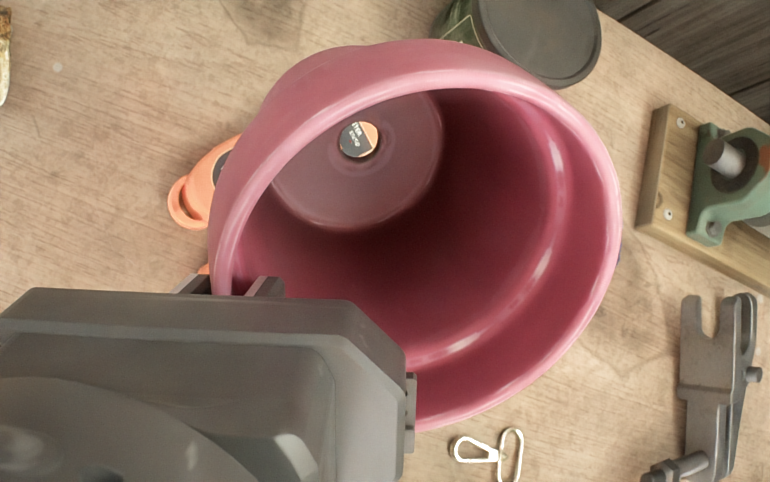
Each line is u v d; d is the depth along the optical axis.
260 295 0.234
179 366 0.163
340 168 0.345
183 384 0.155
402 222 0.360
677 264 0.651
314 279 0.324
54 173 0.439
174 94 0.479
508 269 0.309
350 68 0.222
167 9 0.485
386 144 0.345
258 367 0.164
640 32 0.817
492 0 0.499
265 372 0.162
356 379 0.177
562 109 0.227
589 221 0.270
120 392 0.150
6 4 0.437
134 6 0.475
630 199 0.637
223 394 0.152
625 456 0.596
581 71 0.522
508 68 0.226
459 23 0.523
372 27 0.551
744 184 0.577
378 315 0.320
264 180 0.212
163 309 0.186
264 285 0.246
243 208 0.215
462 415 0.281
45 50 0.446
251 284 0.270
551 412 0.570
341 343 0.175
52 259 0.432
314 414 0.154
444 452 0.526
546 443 0.564
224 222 0.219
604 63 0.649
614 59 0.655
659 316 0.633
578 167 0.265
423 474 0.516
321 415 0.157
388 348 0.193
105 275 0.444
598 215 0.262
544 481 0.558
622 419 0.599
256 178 0.212
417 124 0.344
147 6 0.479
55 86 0.446
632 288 0.623
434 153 0.353
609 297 0.611
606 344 0.602
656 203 0.617
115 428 0.109
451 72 0.212
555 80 0.509
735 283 0.683
